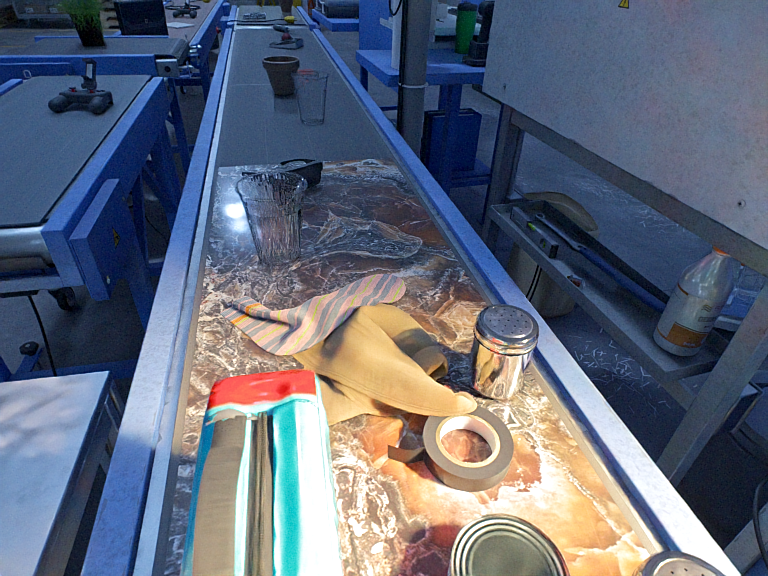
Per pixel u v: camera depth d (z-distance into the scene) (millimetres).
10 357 1724
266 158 1061
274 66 1429
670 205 872
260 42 2261
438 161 2479
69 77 1720
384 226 820
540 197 2054
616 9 845
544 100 1076
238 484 253
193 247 759
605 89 897
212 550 213
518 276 2050
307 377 316
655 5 769
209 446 268
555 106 1043
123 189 1178
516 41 1146
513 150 1396
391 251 753
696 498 1327
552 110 1054
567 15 966
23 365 1438
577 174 3317
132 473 425
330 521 242
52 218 861
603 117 912
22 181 994
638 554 385
